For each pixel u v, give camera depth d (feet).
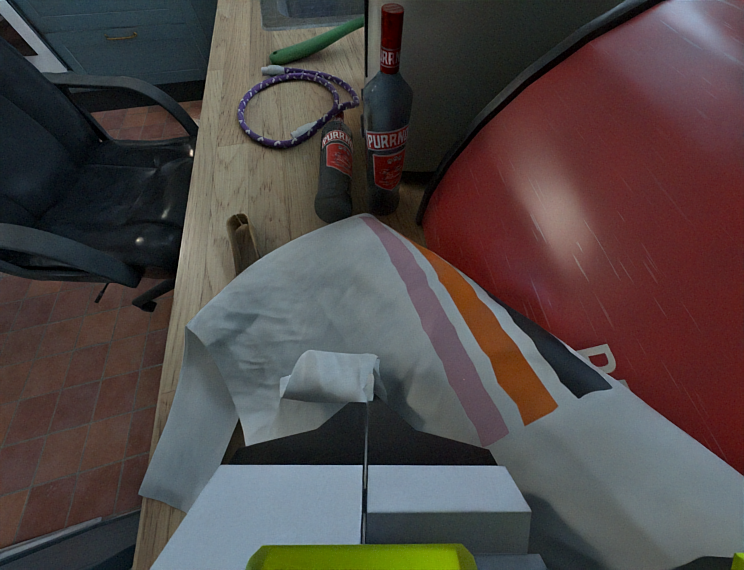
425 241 0.864
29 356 3.458
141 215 2.378
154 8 4.765
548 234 0.431
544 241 0.433
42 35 4.707
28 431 3.071
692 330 0.291
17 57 2.236
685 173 0.334
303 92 1.254
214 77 1.293
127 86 2.545
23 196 2.299
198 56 5.455
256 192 0.944
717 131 0.330
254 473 0.198
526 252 0.455
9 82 2.195
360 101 1.233
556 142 0.455
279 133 1.104
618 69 0.424
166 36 5.087
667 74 0.385
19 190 2.267
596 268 0.370
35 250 1.756
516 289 0.462
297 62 1.385
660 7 0.429
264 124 1.130
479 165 0.584
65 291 3.903
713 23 0.383
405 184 0.985
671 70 0.384
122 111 5.985
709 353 0.278
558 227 0.421
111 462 2.959
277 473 0.199
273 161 1.023
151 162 2.824
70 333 3.613
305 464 0.217
